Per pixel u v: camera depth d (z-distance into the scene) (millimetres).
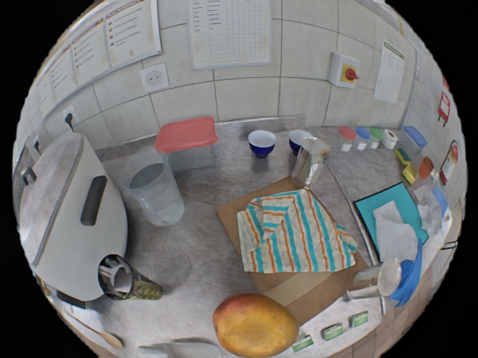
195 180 487
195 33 343
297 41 392
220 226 397
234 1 278
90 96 379
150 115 512
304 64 455
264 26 350
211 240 375
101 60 297
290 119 583
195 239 376
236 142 587
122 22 231
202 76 454
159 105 494
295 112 595
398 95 527
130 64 361
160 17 276
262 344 148
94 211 204
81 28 150
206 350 203
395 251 283
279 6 297
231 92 511
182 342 212
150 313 250
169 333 224
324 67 461
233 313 189
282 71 472
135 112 488
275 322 176
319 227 345
